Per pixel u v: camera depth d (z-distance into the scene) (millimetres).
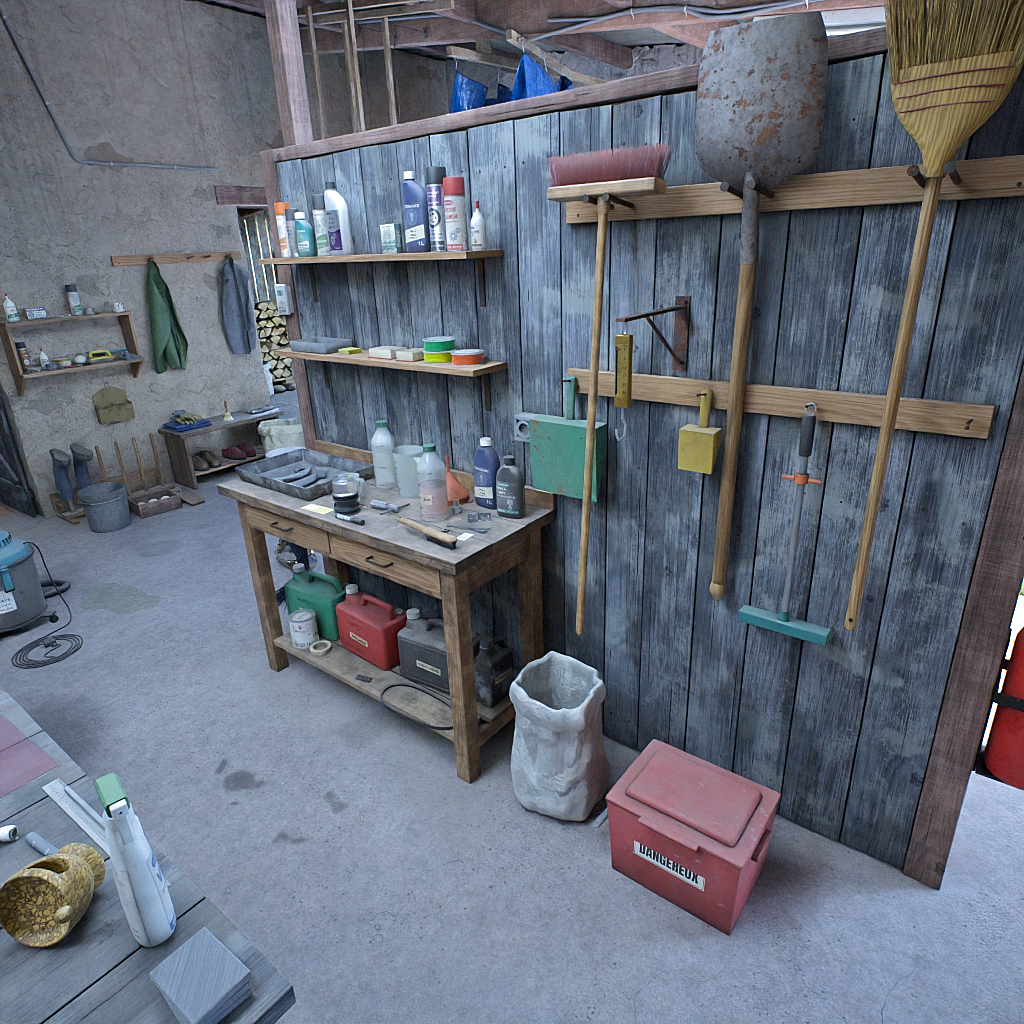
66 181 4470
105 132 4589
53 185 4416
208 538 4324
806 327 1596
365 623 2585
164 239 5016
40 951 949
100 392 4867
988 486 1470
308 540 2410
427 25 4606
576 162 1689
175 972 877
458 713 2171
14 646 3193
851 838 1948
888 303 1478
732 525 1872
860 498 1640
